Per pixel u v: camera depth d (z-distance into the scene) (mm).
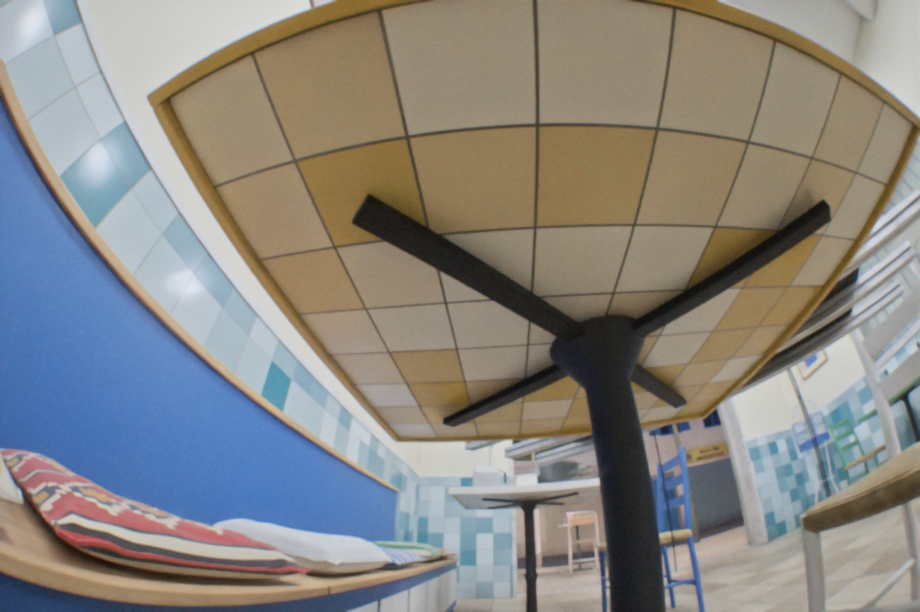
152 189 569
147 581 164
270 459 976
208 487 678
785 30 94
